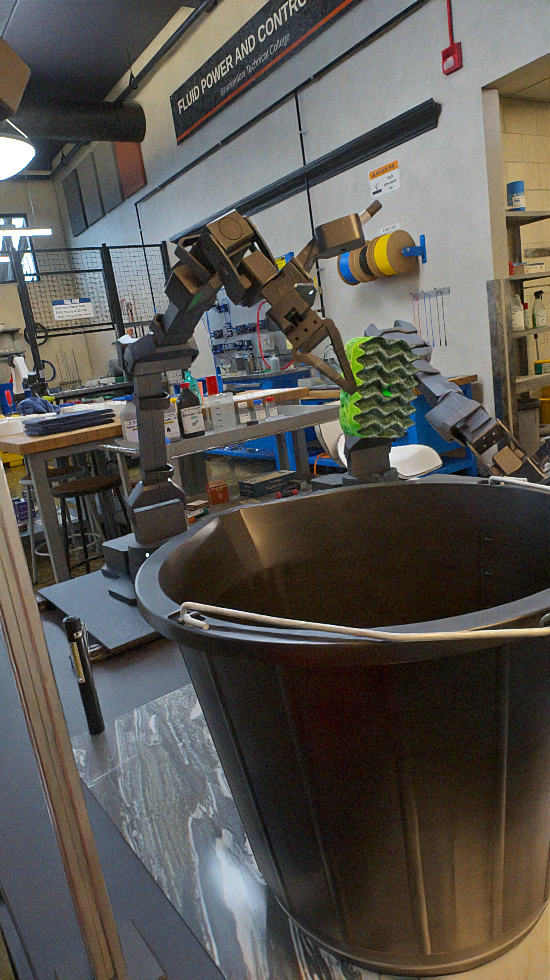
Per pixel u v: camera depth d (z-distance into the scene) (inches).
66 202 373.07
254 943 18.01
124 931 18.52
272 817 15.85
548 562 19.62
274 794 15.34
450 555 22.93
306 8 184.85
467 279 163.76
